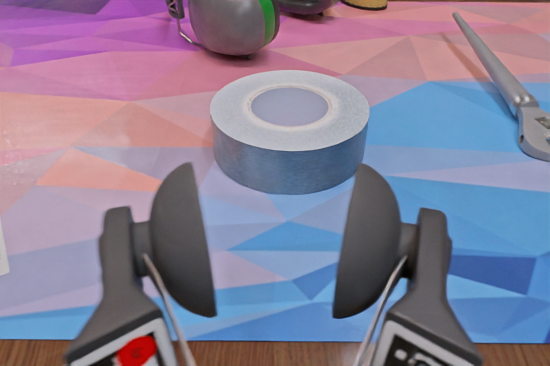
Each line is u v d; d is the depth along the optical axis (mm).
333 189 424
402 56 633
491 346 308
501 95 555
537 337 311
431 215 120
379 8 759
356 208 112
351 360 300
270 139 401
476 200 414
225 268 354
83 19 726
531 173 443
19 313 323
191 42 658
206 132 492
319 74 492
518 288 342
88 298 333
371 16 742
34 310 325
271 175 407
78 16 735
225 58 626
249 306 329
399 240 121
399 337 99
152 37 676
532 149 457
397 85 572
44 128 496
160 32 690
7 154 461
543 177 439
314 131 411
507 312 326
